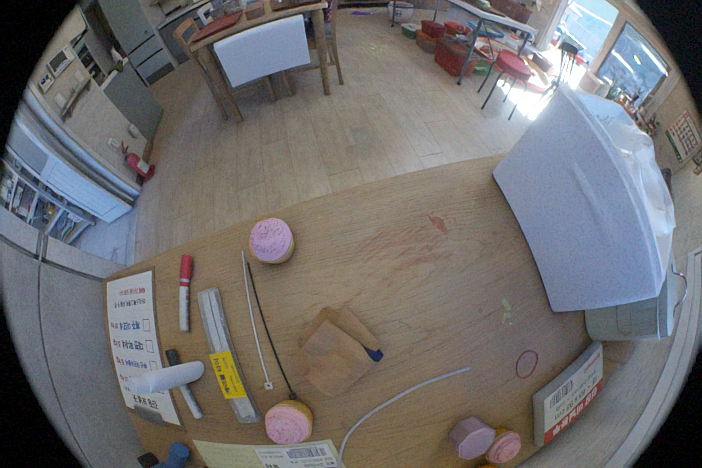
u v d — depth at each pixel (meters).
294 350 0.260
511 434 0.172
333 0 0.809
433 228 0.313
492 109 1.421
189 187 1.211
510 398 0.222
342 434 0.218
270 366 0.252
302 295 0.285
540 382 0.223
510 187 0.304
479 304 0.275
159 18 1.159
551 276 0.254
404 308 0.278
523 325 0.260
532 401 0.213
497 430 0.198
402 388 0.242
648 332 0.091
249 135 1.330
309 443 0.211
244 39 0.765
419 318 0.273
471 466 0.181
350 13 2.191
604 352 0.215
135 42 1.110
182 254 0.303
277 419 0.186
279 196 1.165
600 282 0.159
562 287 0.232
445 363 0.251
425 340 0.263
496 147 1.281
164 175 1.263
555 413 0.174
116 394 0.207
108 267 0.361
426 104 1.404
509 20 0.828
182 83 1.748
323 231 0.314
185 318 0.257
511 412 0.212
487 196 0.330
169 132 1.431
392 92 1.446
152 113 1.383
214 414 0.218
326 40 1.090
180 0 1.176
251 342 0.262
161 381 0.153
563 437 0.157
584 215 0.176
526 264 0.291
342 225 0.316
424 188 0.335
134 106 1.087
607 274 0.147
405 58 1.645
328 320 0.249
